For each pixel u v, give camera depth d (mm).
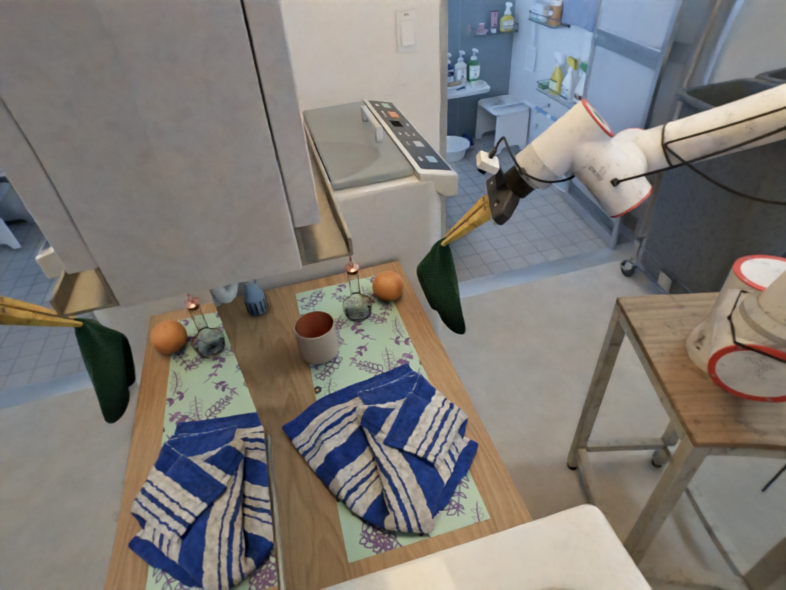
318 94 1554
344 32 1465
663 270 2021
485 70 3408
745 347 739
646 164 817
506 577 603
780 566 1104
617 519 1440
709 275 1770
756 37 1850
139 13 218
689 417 875
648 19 1941
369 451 792
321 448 793
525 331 2073
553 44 2892
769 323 718
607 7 2183
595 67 2349
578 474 1560
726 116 735
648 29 1947
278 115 262
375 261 1210
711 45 1862
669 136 788
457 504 720
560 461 1600
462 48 3276
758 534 1402
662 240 1995
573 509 662
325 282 1165
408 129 1338
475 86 3203
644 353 1015
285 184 287
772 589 1154
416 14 1479
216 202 281
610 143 770
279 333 1039
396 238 1184
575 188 2789
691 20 1896
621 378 1841
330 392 902
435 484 713
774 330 713
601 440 1501
